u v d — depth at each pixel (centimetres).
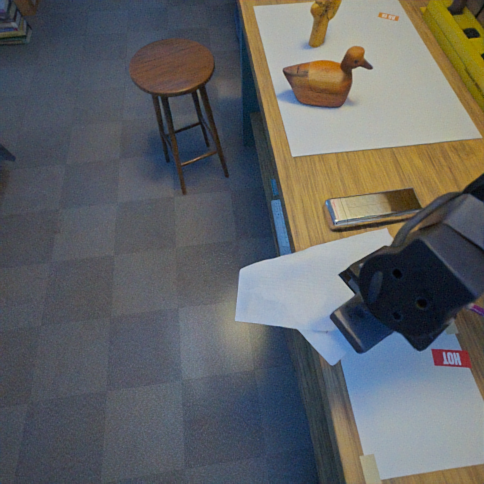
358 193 50.0
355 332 24.2
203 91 113.1
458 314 41.5
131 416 113.4
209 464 107.1
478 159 53.3
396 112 57.9
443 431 35.5
